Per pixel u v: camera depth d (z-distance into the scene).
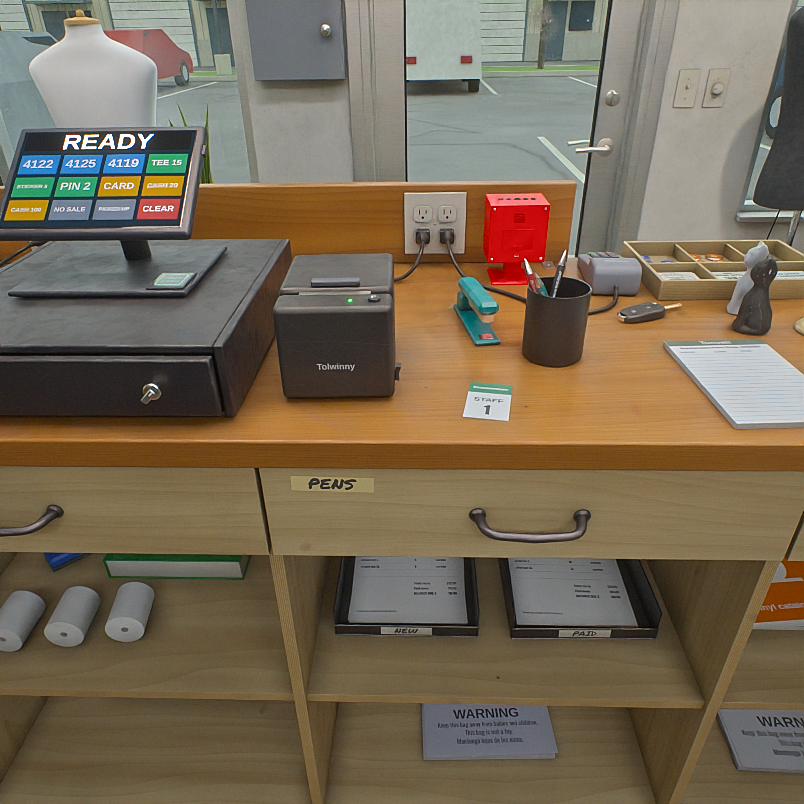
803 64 1.861
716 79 2.114
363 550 0.806
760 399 0.752
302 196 1.166
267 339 0.892
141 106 2.012
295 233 1.203
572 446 0.697
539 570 1.234
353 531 0.789
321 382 0.762
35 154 0.840
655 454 0.699
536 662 1.061
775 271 0.877
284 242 1.021
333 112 2.209
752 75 2.109
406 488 0.750
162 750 1.305
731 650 0.913
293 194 1.164
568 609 1.151
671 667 1.048
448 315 1.004
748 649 1.076
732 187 2.299
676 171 2.276
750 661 1.056
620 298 1.054
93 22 1.923
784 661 1.055
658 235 2.399
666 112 2.176
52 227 0.797
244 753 1.297
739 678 1.029
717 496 0.741
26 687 1.035
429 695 1.012
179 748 1.308
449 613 1.146
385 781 1.244
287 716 1.365
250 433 0.721
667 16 2.019
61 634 1.088
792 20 1.839
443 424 0.731
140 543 0.812
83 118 1.995
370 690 1.021
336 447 0.708
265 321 0.880
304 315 0.716
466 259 1.219
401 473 0.738
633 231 2.382
